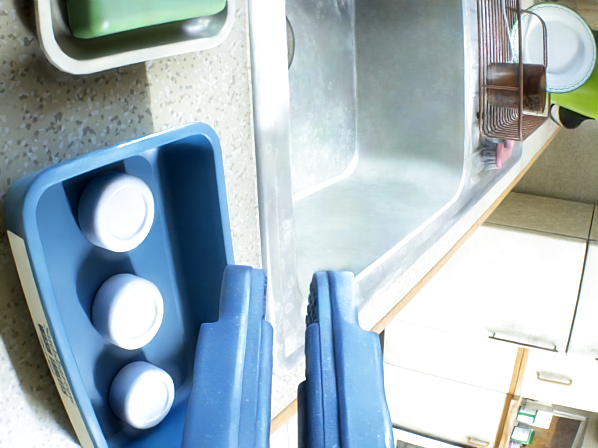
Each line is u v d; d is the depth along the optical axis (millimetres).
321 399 106
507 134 795
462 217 768
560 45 861
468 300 2262
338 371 112
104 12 196
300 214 648
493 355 2312
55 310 190
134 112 257
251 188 346
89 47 220
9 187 199
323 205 680
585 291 1926
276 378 407
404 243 577
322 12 686
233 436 95
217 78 303
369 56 762
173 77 275
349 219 635
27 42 198
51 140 220
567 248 1932
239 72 318
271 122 347
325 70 714
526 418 2273
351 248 556
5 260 208
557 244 1954
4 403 211
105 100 241
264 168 348
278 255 378
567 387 2120
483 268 2180
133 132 259
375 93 776
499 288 2159
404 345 2587
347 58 758
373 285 524
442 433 2602
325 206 676
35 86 207
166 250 286
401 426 2755
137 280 251
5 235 206
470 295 2250
